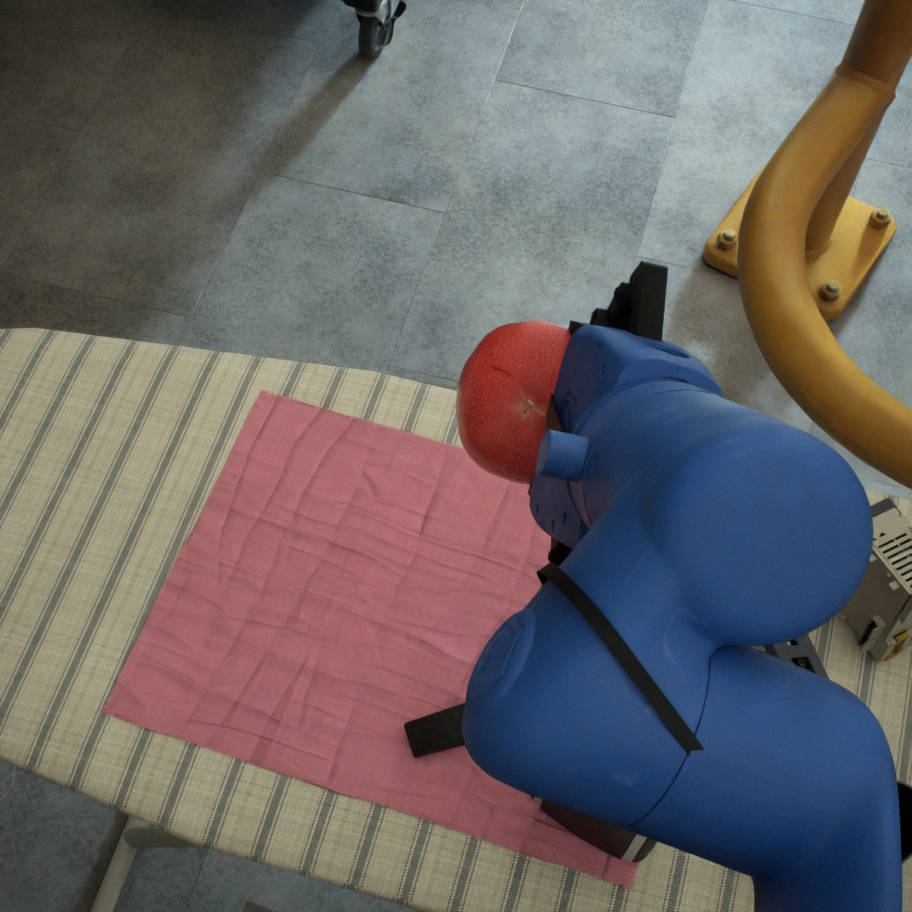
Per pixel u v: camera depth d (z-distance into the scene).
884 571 0.819
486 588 0.902
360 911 1.647
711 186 2.207
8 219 2.152
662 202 2.189
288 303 2.081
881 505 0.837
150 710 0.858
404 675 0.872
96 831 1.688
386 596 0.899
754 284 1.634
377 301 2.086
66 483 0.937
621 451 0.487
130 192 2.182
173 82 2.299
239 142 2.237
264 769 0.842
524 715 0.433
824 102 1.770
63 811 1.700
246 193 2.185
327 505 0.931
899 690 0.874
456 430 0.962
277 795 0.834
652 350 0.573
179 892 1.654
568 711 0.428
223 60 2.325
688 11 2.400
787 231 1.657
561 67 2.330
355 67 2.322
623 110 2.284
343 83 2.304
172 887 1.657
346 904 1.650
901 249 2.151
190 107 2.272
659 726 0.431
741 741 0.437
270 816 0.828
